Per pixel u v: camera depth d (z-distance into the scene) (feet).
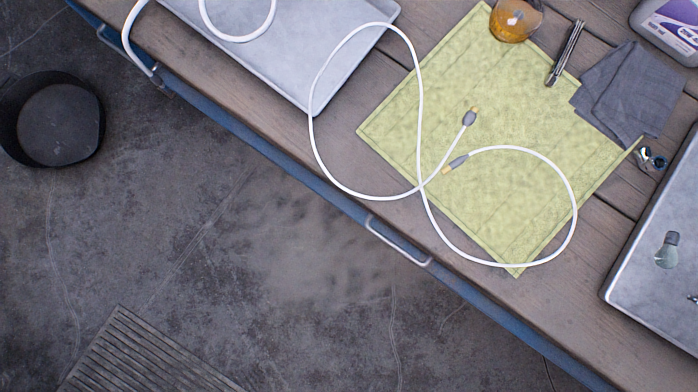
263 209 4.847
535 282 2.035
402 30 2.191
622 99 2.080
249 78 2.160
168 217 4.837
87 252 4.791
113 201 4.860
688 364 1.989
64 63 5.061
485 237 2.049
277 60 2.165
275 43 2.176
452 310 4.708
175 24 2.196
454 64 2.155
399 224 2.069
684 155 1.993
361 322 4.693
